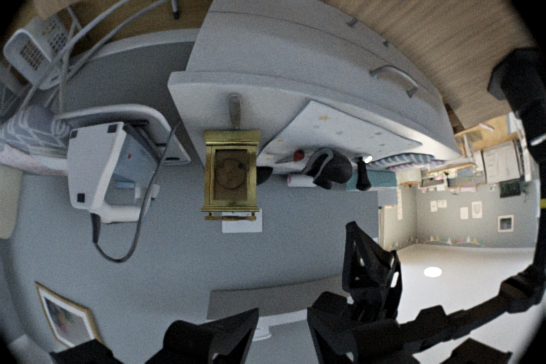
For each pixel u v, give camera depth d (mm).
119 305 452
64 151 179
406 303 1531
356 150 371
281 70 199
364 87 234
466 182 1600
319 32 236
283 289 592
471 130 1342
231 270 596
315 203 706
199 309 542
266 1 224
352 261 163
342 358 57
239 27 197
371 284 145
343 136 298
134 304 475
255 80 175
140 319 467
